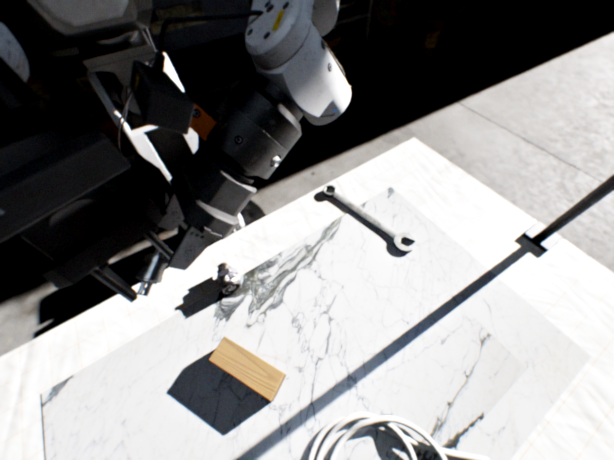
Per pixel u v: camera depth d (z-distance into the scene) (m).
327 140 1.955
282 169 1.789
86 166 0.184
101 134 0.191
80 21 0.437
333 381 0.460
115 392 0.458
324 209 0.681
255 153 0.265
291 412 0.436
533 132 1.951
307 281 0.567
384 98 2.261
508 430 0.416
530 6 3.422
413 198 0.695
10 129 0.203
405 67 2.566
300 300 0.544
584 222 1.485
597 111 2.081
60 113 1.569
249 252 0.614
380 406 0.438
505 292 0.543
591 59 2.569
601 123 1.993
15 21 1.340
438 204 0.682
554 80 2.363
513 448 0.404
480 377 0.458
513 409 0.431
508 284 0.555
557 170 1.722
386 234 0.631
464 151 1.849
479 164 1.771
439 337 0.497
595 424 0.419
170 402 0.448
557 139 1.899
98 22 0.457
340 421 0.416
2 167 0.202
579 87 2.287
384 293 0.548
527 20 3.160
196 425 0.429
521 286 0.551
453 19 2.680
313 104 0.283
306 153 1.877
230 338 0.505
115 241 0.270
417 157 0.786
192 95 1.733
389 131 1.999
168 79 0.237
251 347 0.495
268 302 0.543
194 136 0.690
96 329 0.522
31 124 0.214
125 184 1.743
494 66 2.536
